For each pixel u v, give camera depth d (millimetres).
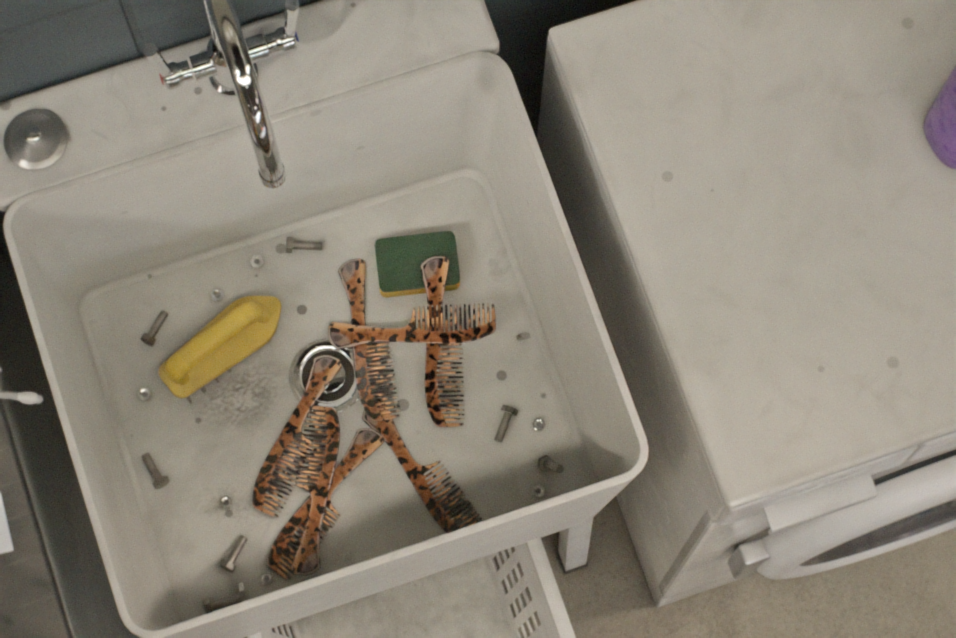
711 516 2444
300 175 2583
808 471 2340
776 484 2337
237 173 2516
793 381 2364
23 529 2268
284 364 2672
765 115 2437
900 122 2436
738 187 2416
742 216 2408
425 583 3156
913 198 2415
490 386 2668
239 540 2609
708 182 2418
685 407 2384
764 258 2397
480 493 2636
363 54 2440
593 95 2441
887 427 2353
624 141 2428
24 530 2268
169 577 2608
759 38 2459
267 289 2695
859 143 2430
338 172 2612
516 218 2625
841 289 2389
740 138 2430
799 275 2393
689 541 2652
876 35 2461
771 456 2344
